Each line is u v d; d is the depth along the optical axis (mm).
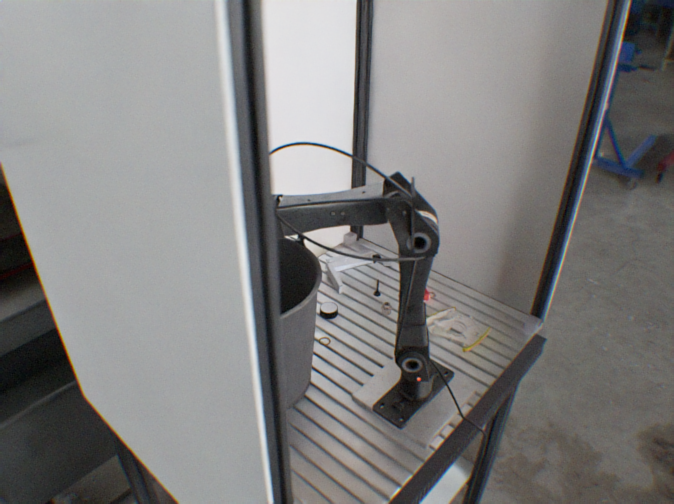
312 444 977
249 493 577
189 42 312
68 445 1357
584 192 3771
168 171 396
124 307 608
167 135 375
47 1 430
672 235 3261
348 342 1197
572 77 980
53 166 588
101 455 1462
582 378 2239
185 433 649
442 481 1581
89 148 489
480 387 1079
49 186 630
